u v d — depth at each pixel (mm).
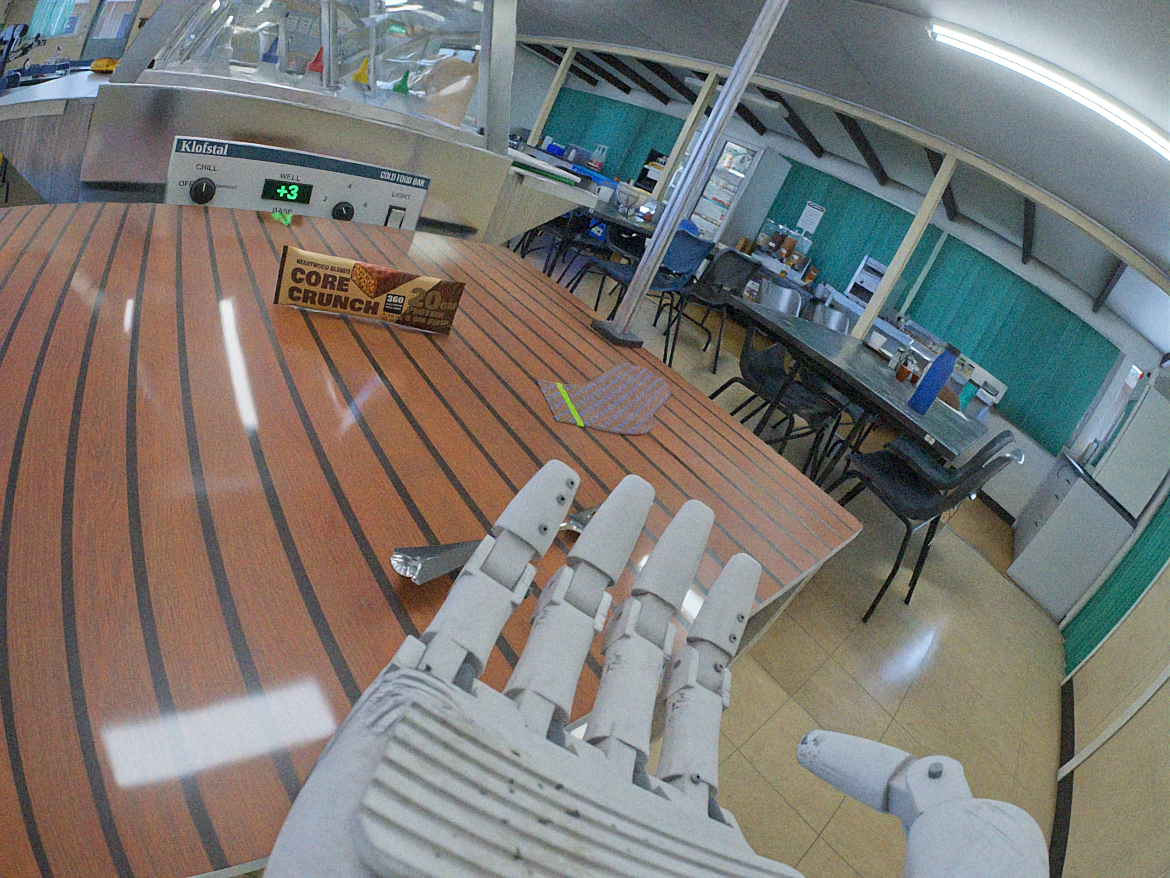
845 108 3365
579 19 4341
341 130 721
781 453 2003
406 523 304
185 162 580
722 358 4108
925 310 4532
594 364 653
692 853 58
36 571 150
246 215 626
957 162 2888
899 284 4391
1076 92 1266
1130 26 626
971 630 2057
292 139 678
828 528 540
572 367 616
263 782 150
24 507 167
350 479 313
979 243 4112
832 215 5111
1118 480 2365
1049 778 1299
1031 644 2202
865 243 4880
